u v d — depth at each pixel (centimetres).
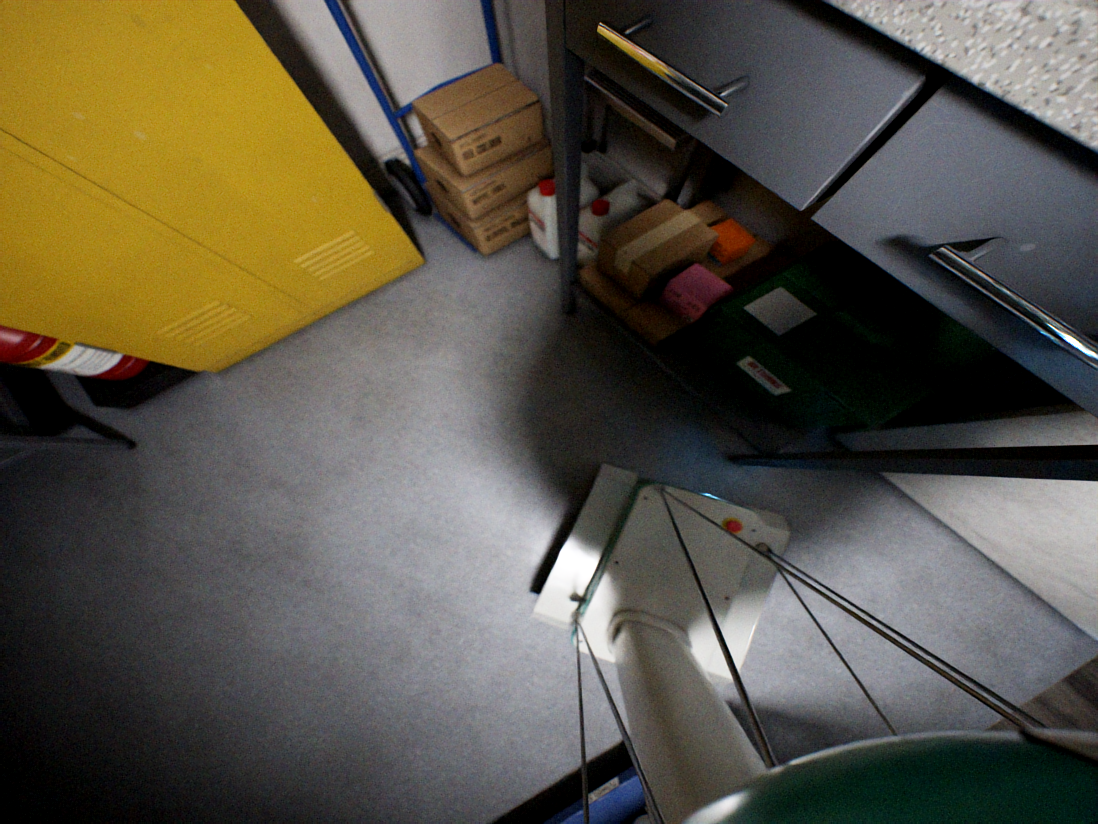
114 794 90.4
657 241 71.1
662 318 80.4
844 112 24.5
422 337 111.7
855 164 27.8
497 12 94.7
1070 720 82.0
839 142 26.0
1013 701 83.3
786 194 31.6
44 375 116.9
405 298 115.0
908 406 59.3
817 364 60.4
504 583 95.3
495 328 110.9
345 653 94.0
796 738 84.3
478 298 113.4
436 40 93.4
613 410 103.3
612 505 82.8
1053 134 18.8
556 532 97.2
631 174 105.7
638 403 103.3
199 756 91.0
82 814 89.9
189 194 66.1
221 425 109.6
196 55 51.7
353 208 85.2
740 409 81.4
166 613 98.9
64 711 95.2
